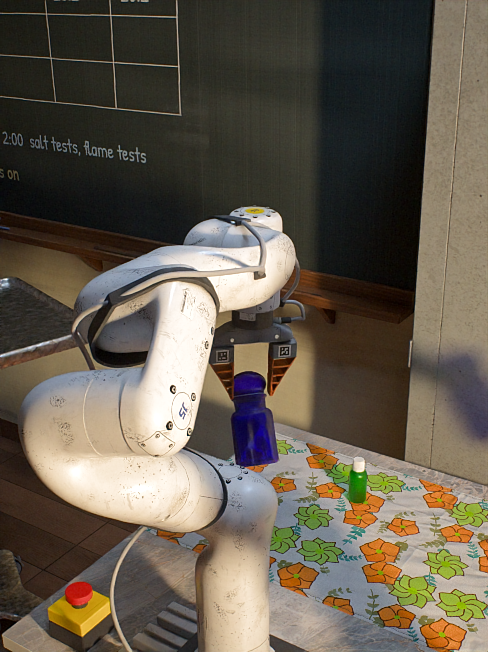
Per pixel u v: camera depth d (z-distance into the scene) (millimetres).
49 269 3073
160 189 2662
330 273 2426
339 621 1344
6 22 2786
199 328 844
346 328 2472
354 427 2569
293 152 2366
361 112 2219
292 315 2560
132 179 2711
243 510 1031
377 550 1504
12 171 2995
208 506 964
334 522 1580
